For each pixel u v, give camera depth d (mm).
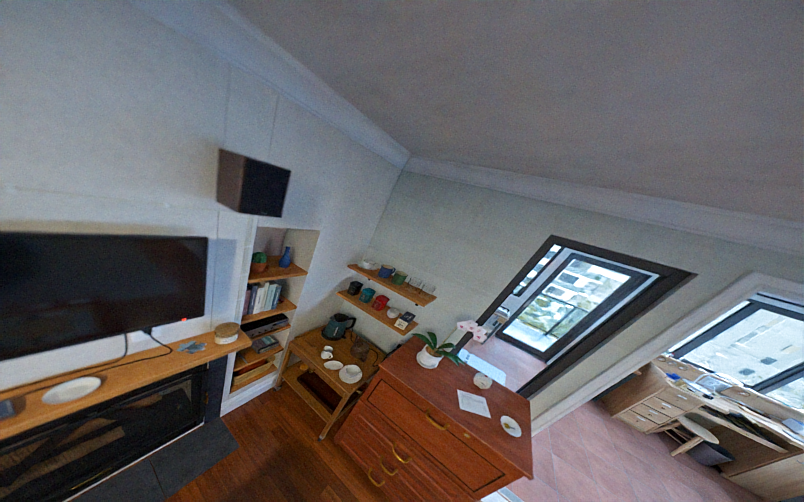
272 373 1559
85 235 446
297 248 1189
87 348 644
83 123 420
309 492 1162
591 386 941
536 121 485
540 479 1588
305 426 1463
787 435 1901
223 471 1141
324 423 1517
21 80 355
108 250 484
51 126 398
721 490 1973
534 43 301
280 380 1561
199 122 534
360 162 987
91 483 949
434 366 1107
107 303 540
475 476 851
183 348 818
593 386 937
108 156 464
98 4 364
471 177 1044
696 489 1904
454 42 341
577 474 1709
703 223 701
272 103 619
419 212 1238
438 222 1189
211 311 882
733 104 301
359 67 487
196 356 806
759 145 358
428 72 432
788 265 643
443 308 1264
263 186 570
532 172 824
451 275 1203
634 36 254
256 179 547
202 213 654
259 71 550
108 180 484
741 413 2057
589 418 2374
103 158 461
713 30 226
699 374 2429
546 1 246
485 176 1001
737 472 2062
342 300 1683
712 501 1837
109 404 798
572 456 1852
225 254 781
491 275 1091
